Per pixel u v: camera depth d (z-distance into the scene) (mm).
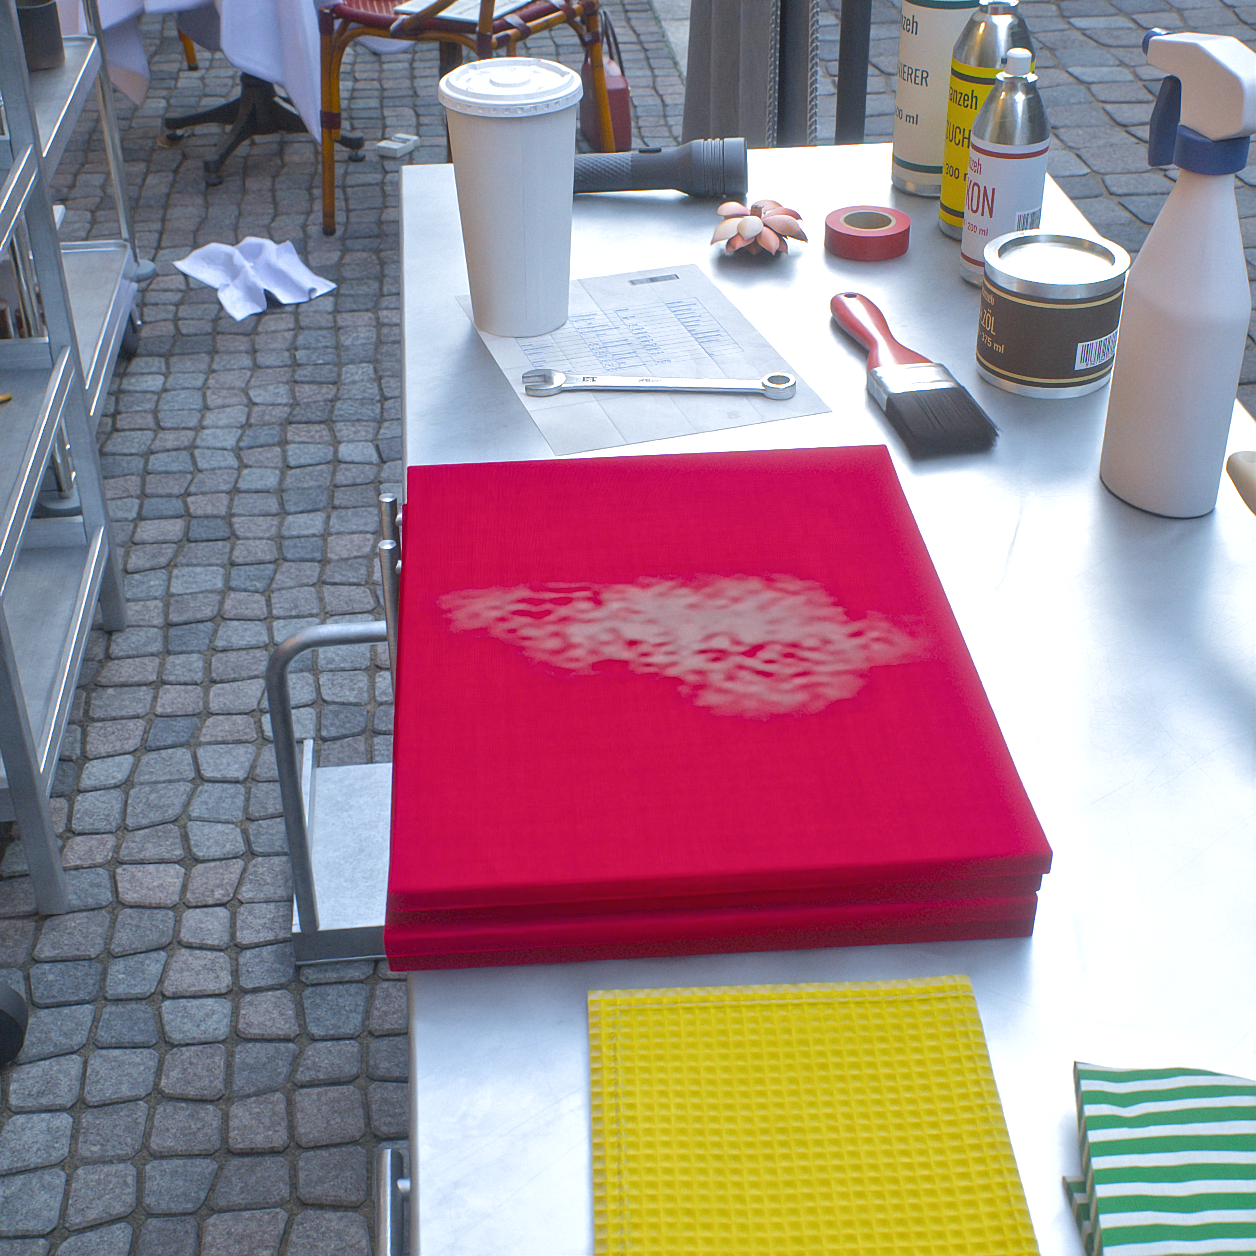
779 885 748
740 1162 674
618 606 903
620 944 762
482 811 776
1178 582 1003
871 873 748
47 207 2299
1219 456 1041
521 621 895
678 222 1443
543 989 753
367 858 2208
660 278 1352
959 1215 653
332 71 3657
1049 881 804
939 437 1127
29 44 2940
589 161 1474
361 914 2127
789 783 789
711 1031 725
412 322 1294
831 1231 648
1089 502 1075
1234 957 764
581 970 762
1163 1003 743
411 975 762
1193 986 751
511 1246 649
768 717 829
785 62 2599
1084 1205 651
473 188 1215
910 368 1186
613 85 4175
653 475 1014
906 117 1455
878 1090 702
